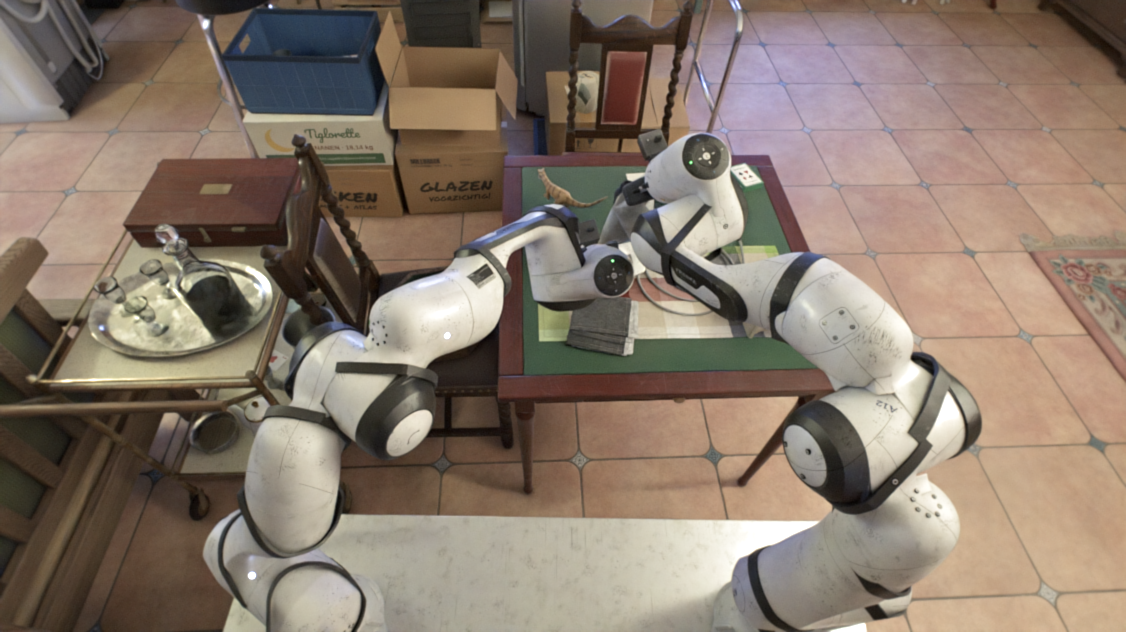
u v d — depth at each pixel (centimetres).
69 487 142.1
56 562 136.0
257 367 116.1
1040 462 187.4
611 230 127.6
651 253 83.0
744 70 333.5
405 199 257.0
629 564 113.5
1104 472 185.8
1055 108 317.9
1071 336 219.8
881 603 76.7
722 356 123.0
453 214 251.9
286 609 73.2
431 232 244.6
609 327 123.2
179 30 343.5
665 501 175.9
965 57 350.1
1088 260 243.0
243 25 204.4
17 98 274.0
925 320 222.6
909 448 57.4
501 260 81.9
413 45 241.9
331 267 131.7
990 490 181.0
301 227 121.1
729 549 115.8
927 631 155.9
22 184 256.0
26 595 130.1
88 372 117.2
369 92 206.3
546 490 177.0
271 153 219.2
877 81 330.1
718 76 328.6
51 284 221.4
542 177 144.8
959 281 235.8
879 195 267.9
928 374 61.2
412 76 236.2
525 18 258.4
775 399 199.1
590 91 217.7
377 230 244.5
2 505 121.8
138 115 290.1
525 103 291.9
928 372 61.5
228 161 147.4
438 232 244.7
